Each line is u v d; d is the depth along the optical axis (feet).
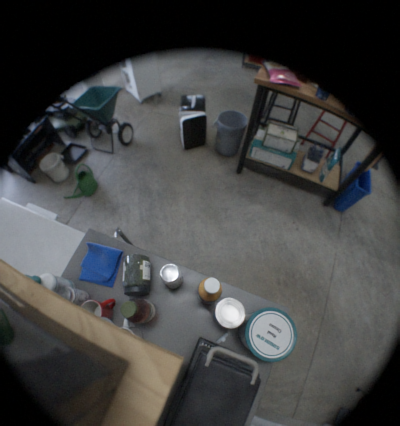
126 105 7.667
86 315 0.763
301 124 7.264
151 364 0.709
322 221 5.870
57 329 0.630
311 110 7.627
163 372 0.700
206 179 6.340
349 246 5.615
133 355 0.718
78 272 2.305
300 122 7.304
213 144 6.827
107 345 0.728
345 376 4.510
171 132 7.042
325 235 5.724
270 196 6.136
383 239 5.693
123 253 2.374
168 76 8.413
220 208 6.006
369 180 4.896
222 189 6.217
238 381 1.068
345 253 5.546
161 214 5.954
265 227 5.803
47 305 0.773
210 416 1.011
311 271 5.387
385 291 5.172
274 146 5.061
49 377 0.345
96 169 6.542
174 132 7.039
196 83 8.144
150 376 0.696
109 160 6.656
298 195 6.156
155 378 0.694
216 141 6.875
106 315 1.966
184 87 8.033
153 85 7.115
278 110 7.520
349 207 5.645
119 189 6.254
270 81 3.392
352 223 5.858
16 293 0.787
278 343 1.648
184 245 5.643
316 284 5.273
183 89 7.977
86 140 7.031
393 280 5.269
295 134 4.786
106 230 5.806
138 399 0.670
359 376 4.481
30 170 6.604
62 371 0.395
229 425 0.994
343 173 6.489
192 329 2.107
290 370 4.618
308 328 4.922
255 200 6.090
